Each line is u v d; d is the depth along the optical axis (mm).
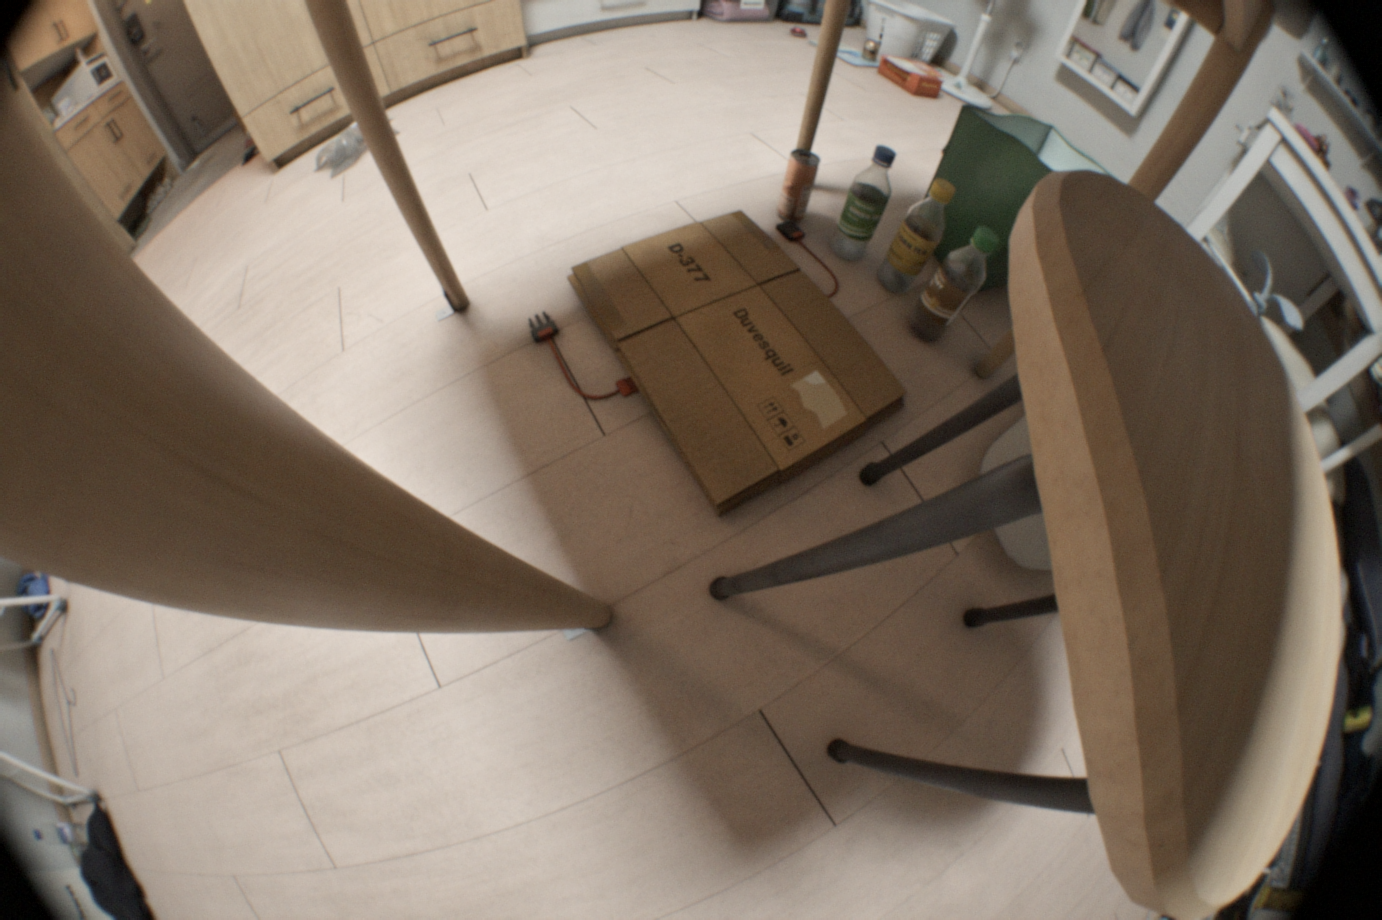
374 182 806
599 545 487
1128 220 85
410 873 302
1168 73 459
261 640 405
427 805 349
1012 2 826
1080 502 57
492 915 290
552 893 314
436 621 98
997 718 393
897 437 548
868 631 449
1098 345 58
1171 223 98
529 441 536
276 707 369
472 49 987
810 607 462
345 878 277
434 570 89
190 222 888
